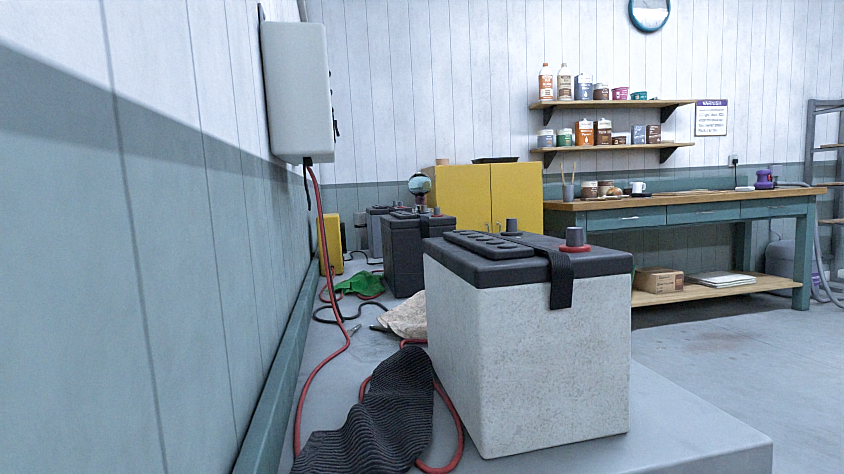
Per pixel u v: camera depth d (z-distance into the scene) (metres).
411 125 2.739
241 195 0.458
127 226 0.208
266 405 0.428
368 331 0.815
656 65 3.071
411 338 0.740
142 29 0.242
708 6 3.109
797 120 3.396
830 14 3.351
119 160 0.205
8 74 0.138
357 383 0.597
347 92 2.631
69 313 0.159
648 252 3.231
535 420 0.420
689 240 3.300
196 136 0.323
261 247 0.549
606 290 0.421
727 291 2.782
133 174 0.218
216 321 0.337
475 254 0.463
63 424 0.151
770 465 0.425
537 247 0.446
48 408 0.144
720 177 3.268
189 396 0.269
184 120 0.299
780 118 3.358
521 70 2.857
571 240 0.449
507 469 0.401
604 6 2.934
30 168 0.145
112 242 0.193
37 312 0.143
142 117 0.233
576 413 0.429
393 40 2.656
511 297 0.399
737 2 3.158
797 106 3.381
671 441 0.431
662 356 2.296
